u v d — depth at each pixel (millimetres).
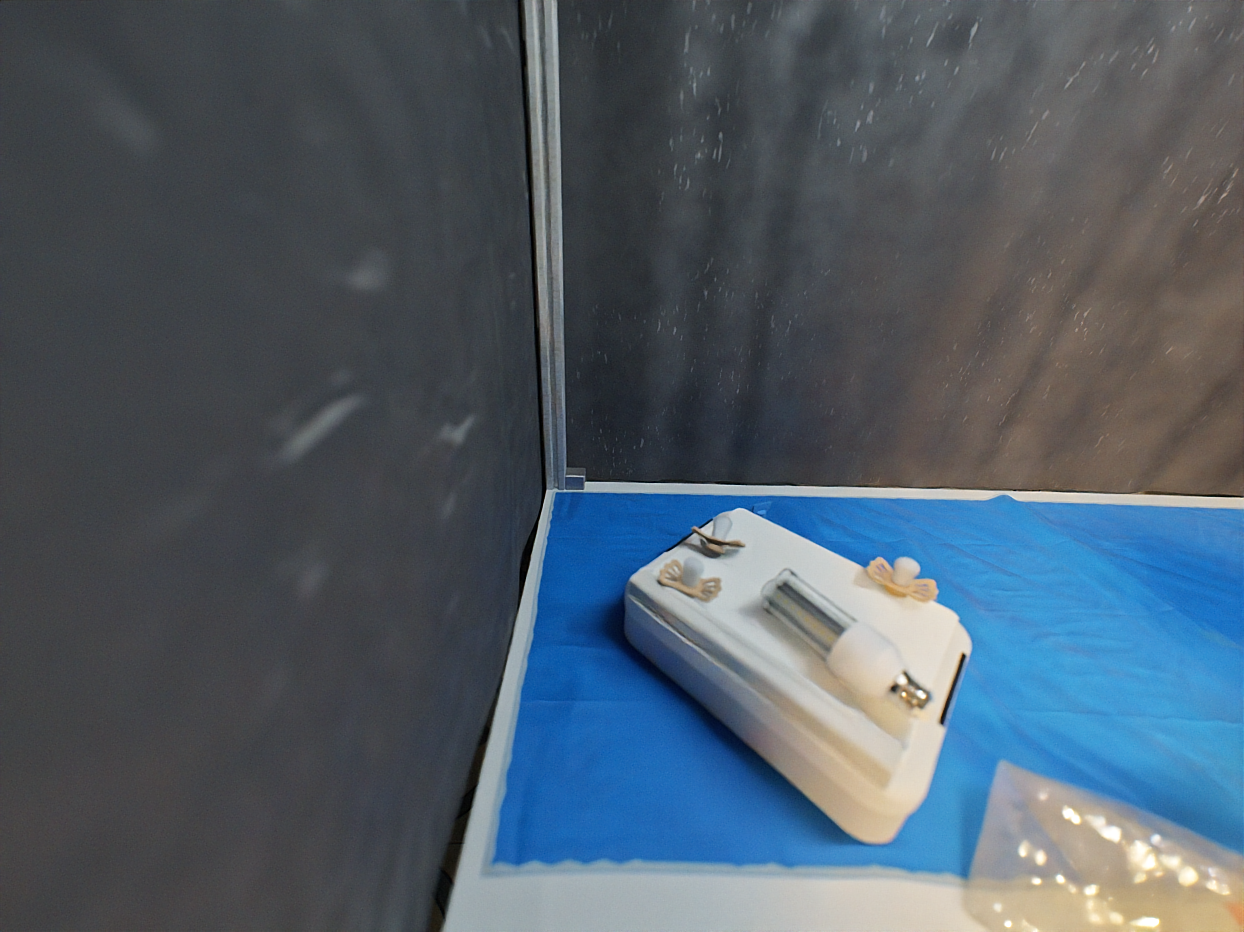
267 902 135
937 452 719
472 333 301
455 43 261
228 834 119
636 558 565
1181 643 490
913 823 329
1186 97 517
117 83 93
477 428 319
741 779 346
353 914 182
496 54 370
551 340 594
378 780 202
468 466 302
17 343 75
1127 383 678
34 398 77
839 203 554
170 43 105
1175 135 535
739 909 285
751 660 343
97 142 88
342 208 162
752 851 309
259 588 125
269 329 131
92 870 89
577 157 525
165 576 98
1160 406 689
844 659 324
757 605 410
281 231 135
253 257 125
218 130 115
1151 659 469
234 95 120
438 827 288
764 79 494
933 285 602
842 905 290
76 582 83
